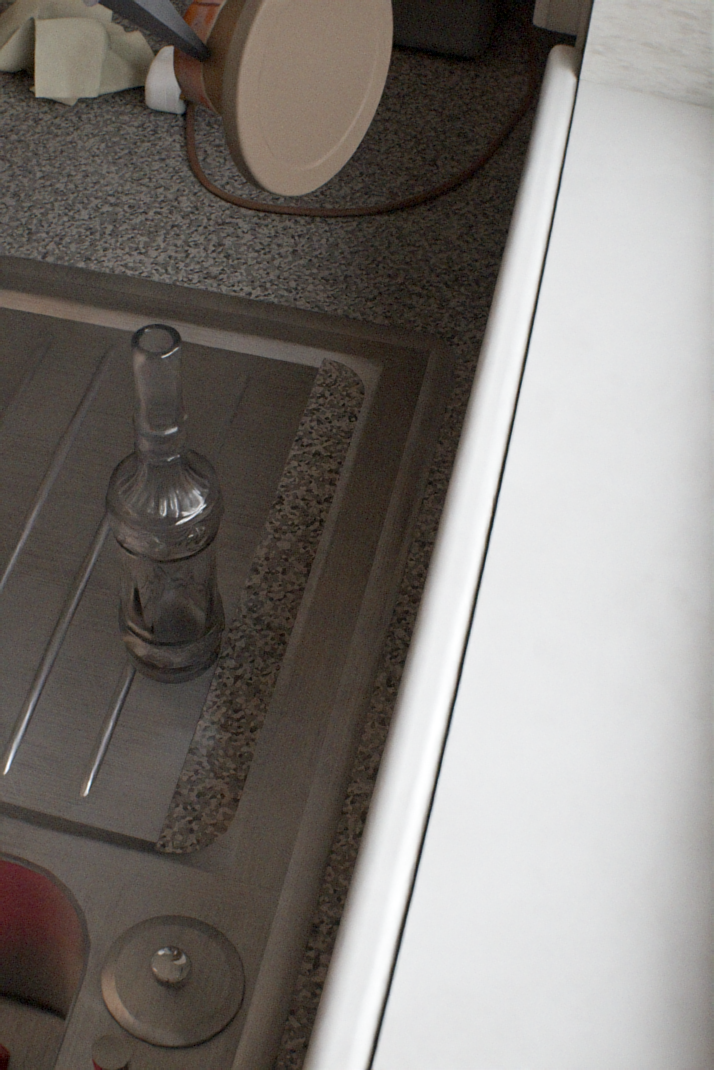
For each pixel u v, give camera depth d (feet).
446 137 3.534
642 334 1.966
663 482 1.788
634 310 1.997
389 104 3.614
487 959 1.363
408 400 2.903
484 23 3.634
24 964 2.511
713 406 1.884
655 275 2.053
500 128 3.581
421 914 1.391
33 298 3.033
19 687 2.424
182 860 2.218
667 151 2.270
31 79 3.606
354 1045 1.298
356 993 1.332
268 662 2.482
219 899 2.179
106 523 2.658
